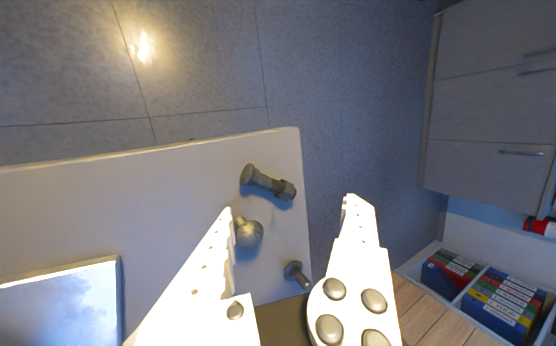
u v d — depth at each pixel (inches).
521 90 48.40
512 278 72.90
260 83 37.87
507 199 54.44
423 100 66.40
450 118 60.63
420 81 63.42
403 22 54.09
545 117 46.52
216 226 3.81
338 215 56.38
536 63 46.01
